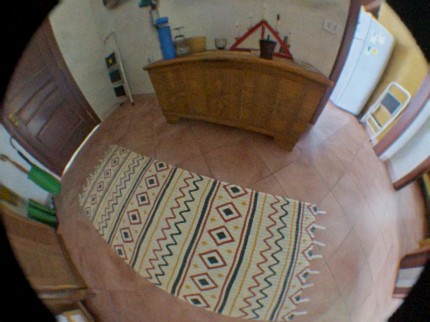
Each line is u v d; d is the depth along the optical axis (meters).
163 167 0.673
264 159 0.686
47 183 0.368
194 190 0.591
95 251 0.347
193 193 0.583
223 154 0.716
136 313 0.190
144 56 0.790
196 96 0.625
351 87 0.817
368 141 0.783
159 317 0.209
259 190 0.584
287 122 0.556
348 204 0.473
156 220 0.502
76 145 0.829
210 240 0.457
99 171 0.670
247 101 0.554
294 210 0.506
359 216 0.410
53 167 0.509
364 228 0.356
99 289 0.204
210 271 0.377
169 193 0.583
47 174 0.385
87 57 0.509
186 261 0.400
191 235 0.469
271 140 0.769
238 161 0.685
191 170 0.662
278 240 0.437
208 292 0.319
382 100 0.496
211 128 0.850
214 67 0.451
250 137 0.788
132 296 0.252
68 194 0.534
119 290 0.251
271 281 0.331
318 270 0.316
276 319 0.203
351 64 0.611
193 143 0.775
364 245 0.295
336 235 0.394
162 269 0.369
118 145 0.823
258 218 0.503
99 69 0.767
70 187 0.577
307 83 0.358
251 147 0.739
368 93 0.698
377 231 0.301
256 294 0.303
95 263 0.301
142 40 0.629
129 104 1.288
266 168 0.652
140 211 0.523
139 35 0.577
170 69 0.504
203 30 0.547
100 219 0.467
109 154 0.765
